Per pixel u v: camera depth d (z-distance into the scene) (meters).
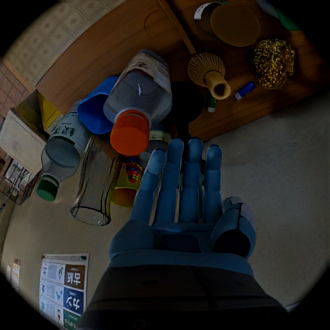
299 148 0.261
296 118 0.295
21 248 0.748
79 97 0.317
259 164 0.300
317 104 0.271
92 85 0.301
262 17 0.184
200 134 0.397
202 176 0.213
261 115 0.350
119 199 0.386
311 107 0.280
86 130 0.275
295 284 0.144
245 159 0.325
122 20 0.210
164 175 0.160
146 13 0.203
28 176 0.999
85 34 0.220
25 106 0.625
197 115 0.352
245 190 0.290
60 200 0.700
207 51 0.256
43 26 0.656
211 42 0.242
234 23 0.137
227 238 0.072
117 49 0.251
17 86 0.960
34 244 0.646
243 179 0.304
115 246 0.069
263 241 0.220
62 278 0.399
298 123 0.287
